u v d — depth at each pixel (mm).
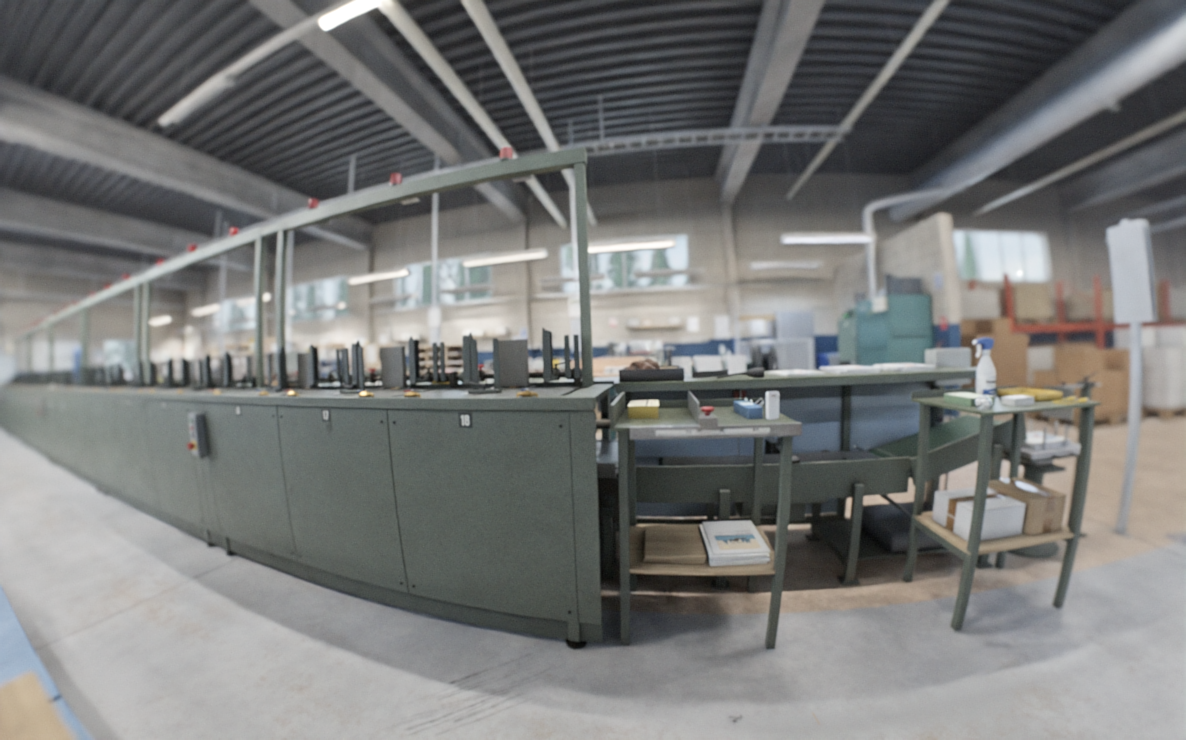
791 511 1547
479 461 1200
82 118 2959
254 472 1464
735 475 1457
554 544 1153
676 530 1355
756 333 7694
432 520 1247
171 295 11652
